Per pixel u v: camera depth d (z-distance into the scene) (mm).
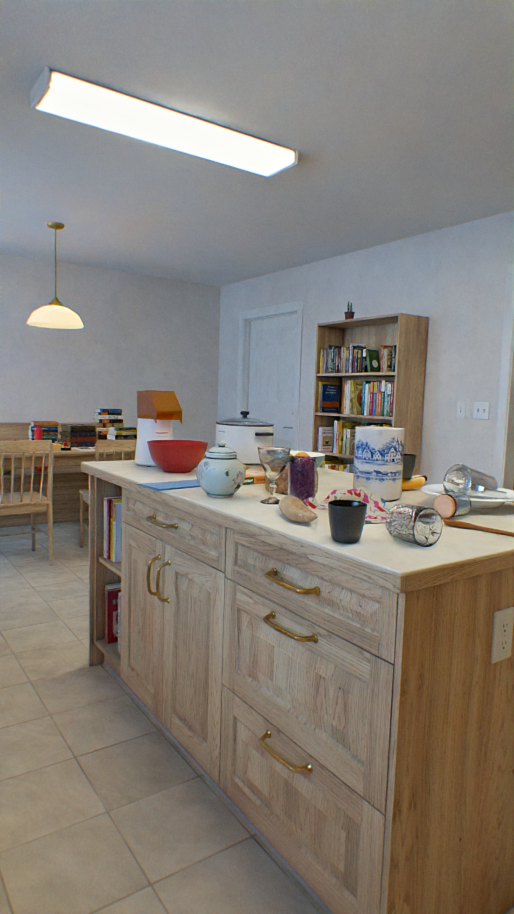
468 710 1241
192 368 6575
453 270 4101
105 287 5929
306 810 1356
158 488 1865
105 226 4383
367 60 2127
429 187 3370
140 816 1701
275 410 6009
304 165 3109
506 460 3832
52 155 3084
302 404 5524
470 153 2892
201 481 1744
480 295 3932
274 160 2883
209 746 1726
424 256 4303
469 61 2113
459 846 1274
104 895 1431
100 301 5915
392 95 2365
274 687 1451
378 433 1751
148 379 6291
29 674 2524
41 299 5594
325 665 1292
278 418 5971
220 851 1580
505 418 3801
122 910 1391
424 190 3420
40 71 2271
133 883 1468
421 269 4329
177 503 1779
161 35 2017
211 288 6608
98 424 4997
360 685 1203
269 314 5913
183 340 6478
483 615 1236
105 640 2583
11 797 1763
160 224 4285
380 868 1163
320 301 5267
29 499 4081
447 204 3650
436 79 2238
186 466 2255
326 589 1276
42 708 2259
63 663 2636
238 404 6419
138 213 4038
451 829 1250
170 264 5608
